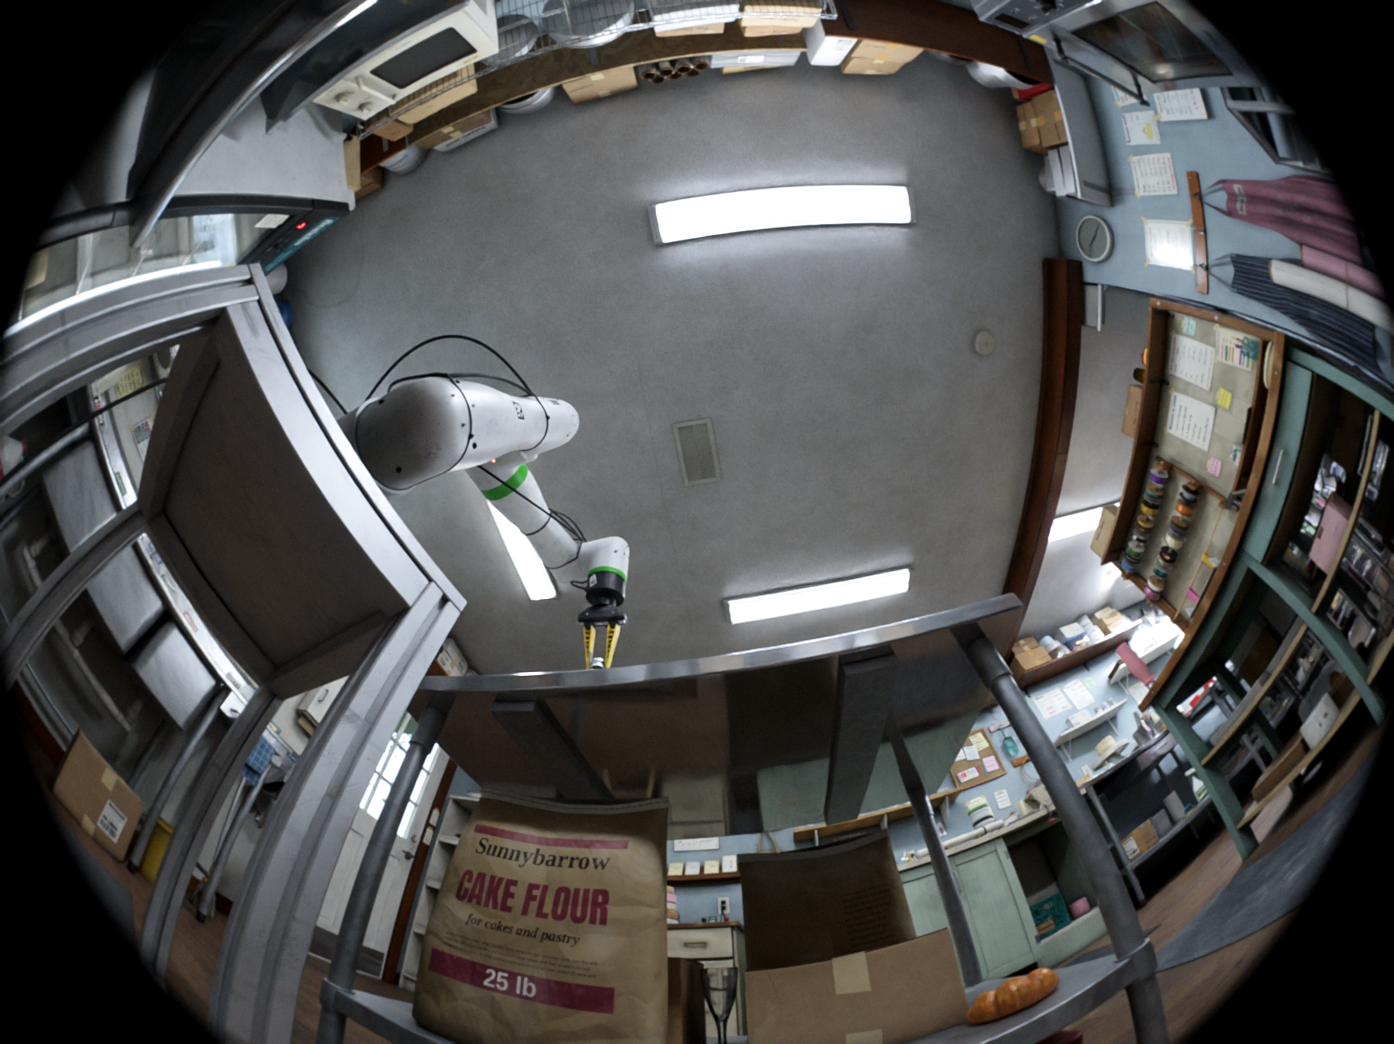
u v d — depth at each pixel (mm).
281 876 90
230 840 520
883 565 2487
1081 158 946
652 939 361
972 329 1799
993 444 2108
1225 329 704
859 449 2120
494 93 1016
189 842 130
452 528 2281
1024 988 174
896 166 1423
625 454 2105
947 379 1933
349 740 184
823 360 1898
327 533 251
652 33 936
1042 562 2333
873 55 957
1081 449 2118
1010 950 859
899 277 1694
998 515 2341
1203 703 1435
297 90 365
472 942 318
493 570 2431
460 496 2184
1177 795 1181
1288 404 331
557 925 357
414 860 1774
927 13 709
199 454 243
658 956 345
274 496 274
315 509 241
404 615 280
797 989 329
